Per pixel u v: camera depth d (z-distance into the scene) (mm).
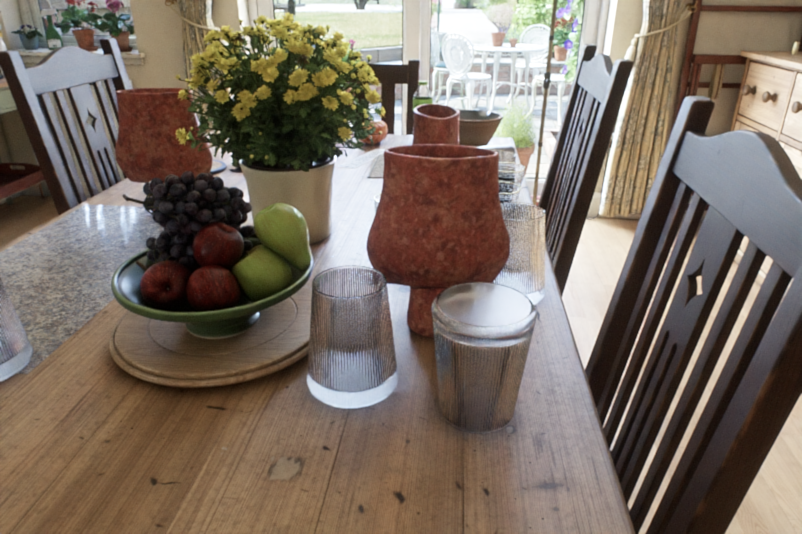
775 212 557
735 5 3021
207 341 822
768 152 589
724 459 554
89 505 594
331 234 1254
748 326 576
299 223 812
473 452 666
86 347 854
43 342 864
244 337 832
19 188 3298
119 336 832
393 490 615
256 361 779
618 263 2974
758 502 1587
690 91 3134
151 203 802
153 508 591
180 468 640
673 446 692
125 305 744
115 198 1457
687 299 716
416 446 674
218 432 693
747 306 2577
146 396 753
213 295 754
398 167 793
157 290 768
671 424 695
